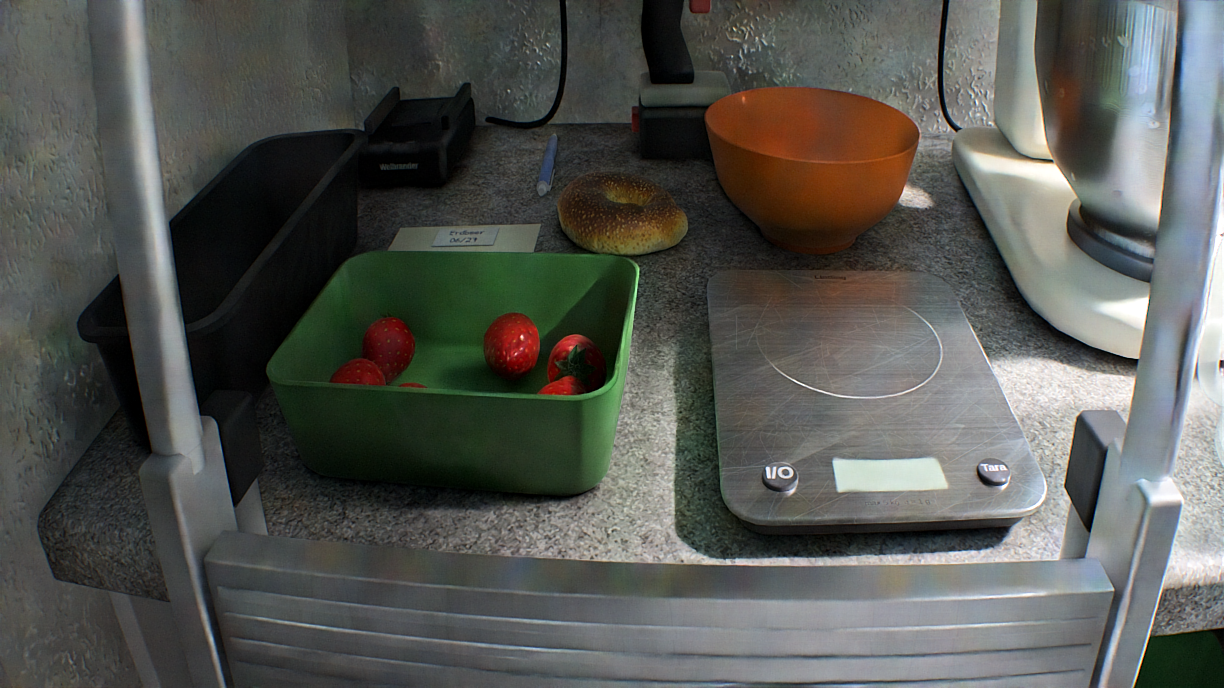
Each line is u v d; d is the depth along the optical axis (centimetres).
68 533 43.5
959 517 40.1
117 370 45.8
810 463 43.6
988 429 45.1
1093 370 52.9
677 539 42.7
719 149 64.8
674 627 32.5
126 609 50.9
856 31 87.3
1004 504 40.2
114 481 46.6
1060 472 45.0
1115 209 53.1
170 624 55.5
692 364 55.1
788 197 61.9
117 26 27.7
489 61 91.9
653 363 55.4
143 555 43.2
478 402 42.5
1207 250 26.6
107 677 50.3
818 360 51.1
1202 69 24.8
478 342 56.3
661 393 52.7
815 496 41.6
